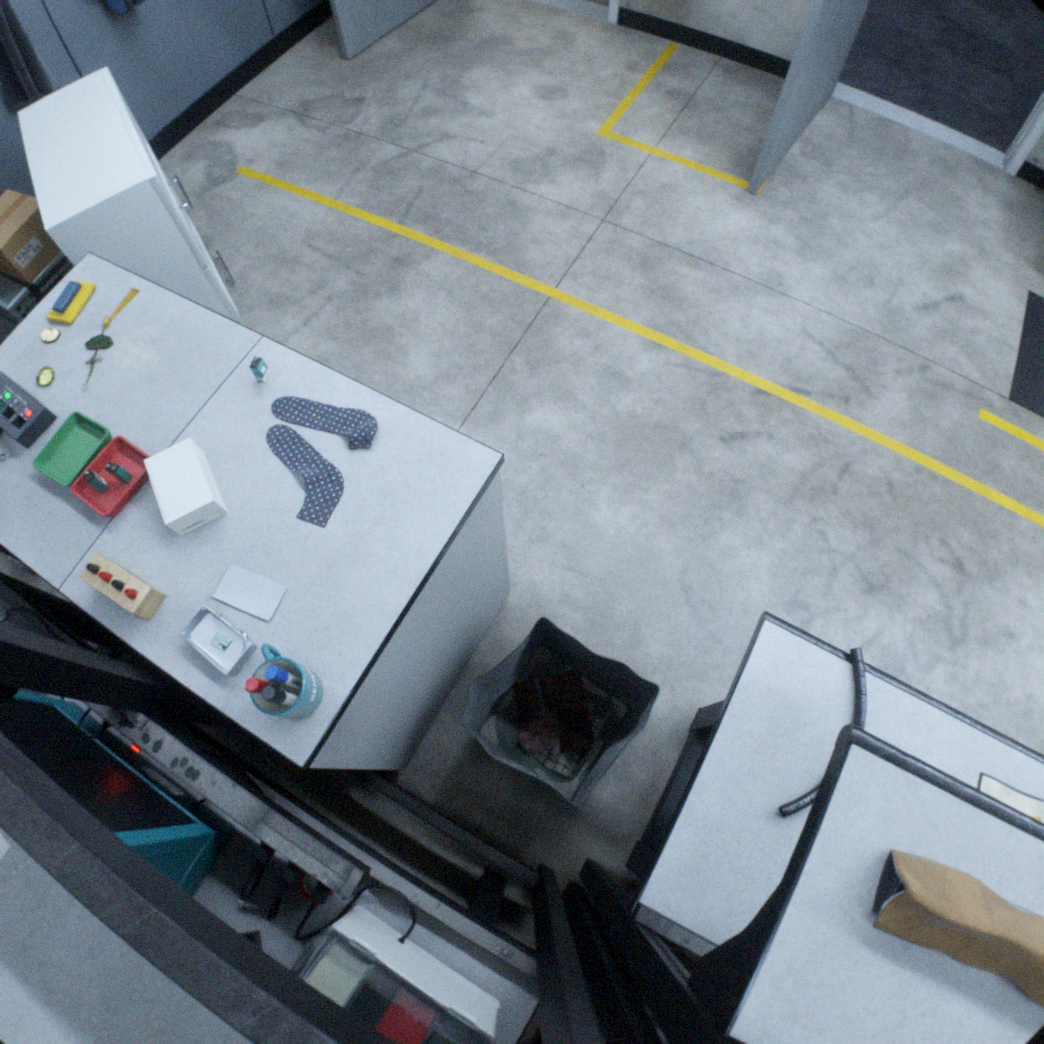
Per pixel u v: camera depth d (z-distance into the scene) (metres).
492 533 1.339
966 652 1.858
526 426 2.189
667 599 1.945
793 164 2.692
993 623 1.890
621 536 2.027
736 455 2.132
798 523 2.033
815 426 2.171
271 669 0.834
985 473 2.092
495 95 2.898
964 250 2.497
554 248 2.501
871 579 1.956
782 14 2.689
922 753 1.033
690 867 0.979
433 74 2.979
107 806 0.775
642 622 1.919
